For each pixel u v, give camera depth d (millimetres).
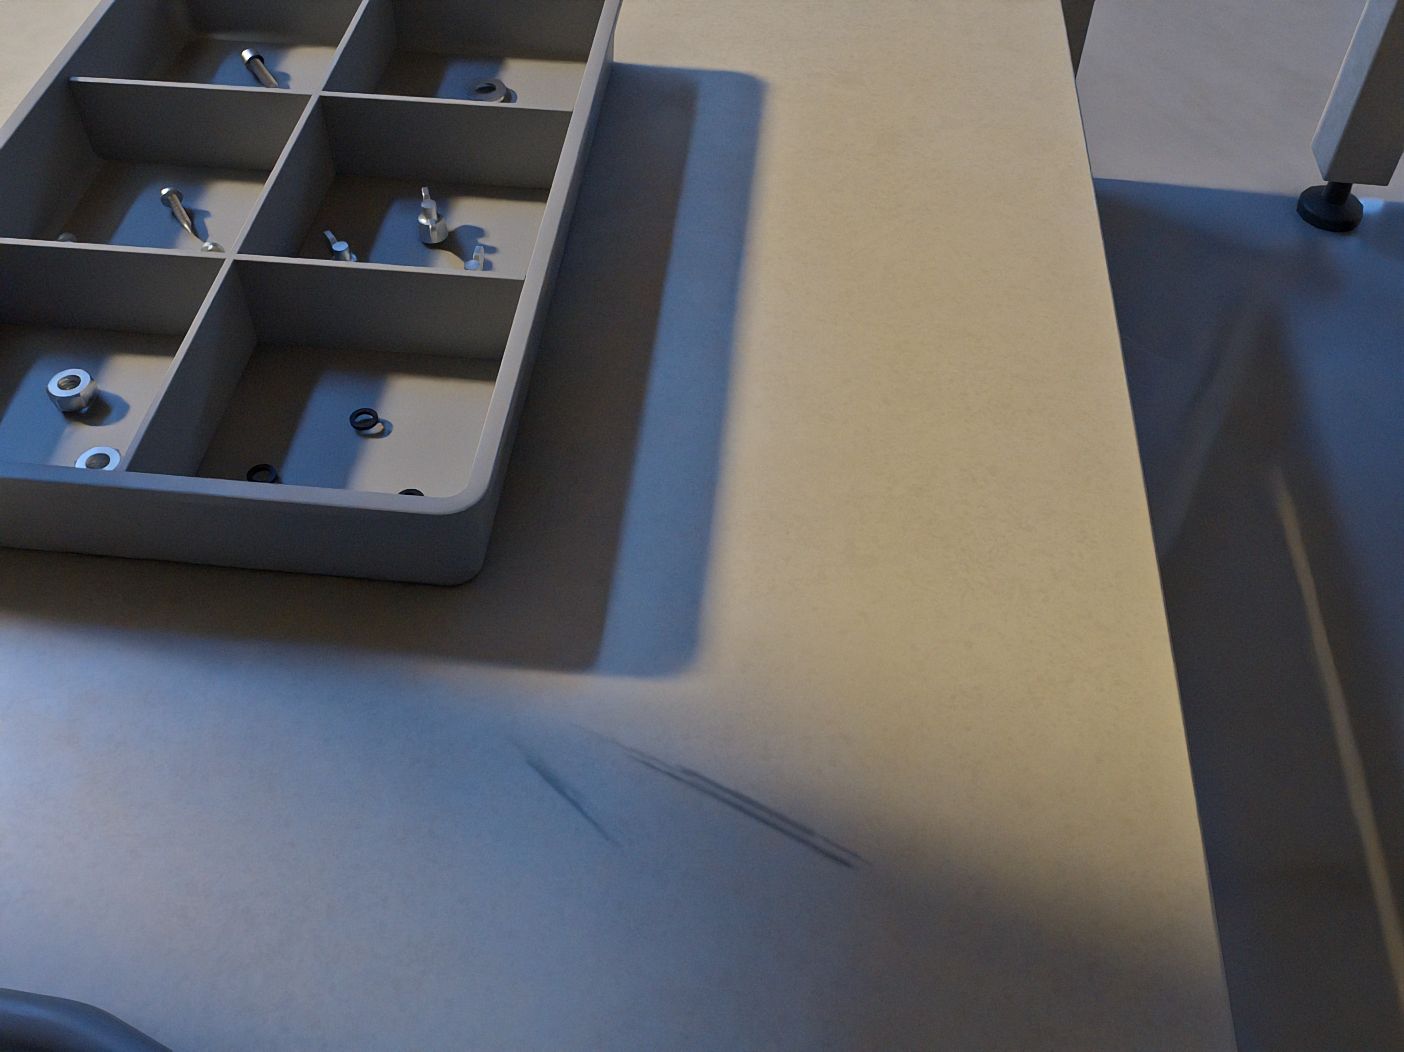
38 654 368
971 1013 308
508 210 501
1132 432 434
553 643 374
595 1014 306
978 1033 305
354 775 345
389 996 308
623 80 565
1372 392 745
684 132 540
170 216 495
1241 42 995
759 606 384
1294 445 717
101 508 370
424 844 333
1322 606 645
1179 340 770
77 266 433
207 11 573
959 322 467
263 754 349
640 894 326
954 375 449
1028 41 594
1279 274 813
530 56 572
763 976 313
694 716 359
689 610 383
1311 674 619
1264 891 547
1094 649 377
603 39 509
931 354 456
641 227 499
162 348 447
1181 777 350
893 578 392
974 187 520
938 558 397
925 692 366
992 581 392
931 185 520
